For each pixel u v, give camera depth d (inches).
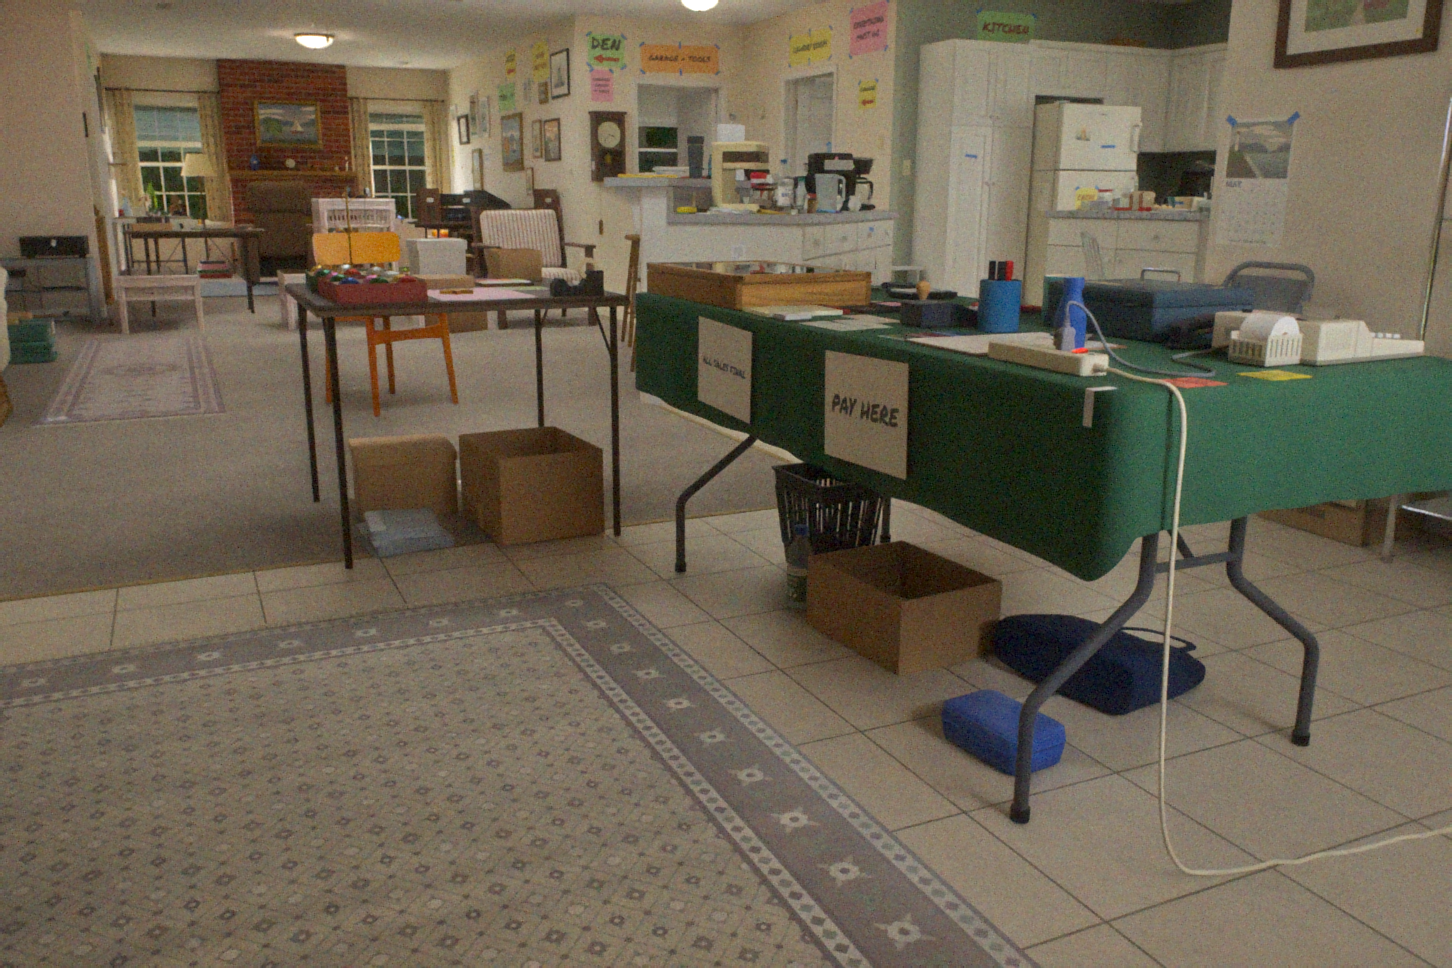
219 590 117.97
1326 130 148.00
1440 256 136.28
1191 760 83.17
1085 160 349.78
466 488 143.80
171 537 136.09
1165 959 61.42
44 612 111.57
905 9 346.88
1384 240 142.37
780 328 94.13
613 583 120.61
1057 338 68.61
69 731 86.36
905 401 77.74
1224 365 71.23
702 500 153.65
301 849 70.93
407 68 595.79
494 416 211.37
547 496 133.87
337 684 94.84
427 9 406.00
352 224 347.23
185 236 377.03
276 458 177.02
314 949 61.54
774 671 98.44
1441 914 65.38
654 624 108.51
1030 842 72.51
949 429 74.31
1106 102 370.09
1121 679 88.87
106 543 133.65
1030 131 353.61
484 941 62.26
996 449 70.05
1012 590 118.98
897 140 357.01
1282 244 155.49
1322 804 77.20
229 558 128.34
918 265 363.54
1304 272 147.26
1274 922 64.60
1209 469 63.95
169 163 566.41
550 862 69.66
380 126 601.29
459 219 434.89
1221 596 117.45
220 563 126.59
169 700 91.71
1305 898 66.83
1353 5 142.35
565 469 134.23
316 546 132.85
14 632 106.46
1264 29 154.78
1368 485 69.69
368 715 89.22
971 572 104.39
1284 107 153.19
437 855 70.35
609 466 172.72
